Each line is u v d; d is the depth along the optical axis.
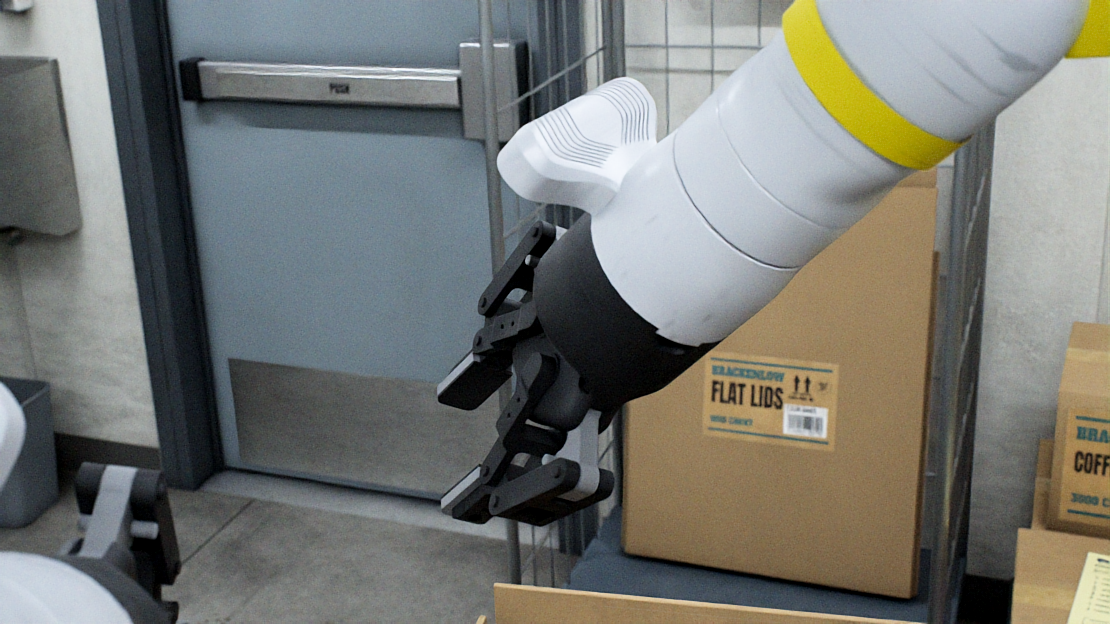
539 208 2.344
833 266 2.480
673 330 0.534
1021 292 2.513
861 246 2.456
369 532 3.199
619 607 0.691
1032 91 2.396
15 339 3.516
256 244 3.259
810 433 2.543
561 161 0.530
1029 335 2.532
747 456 2.597
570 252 0.555
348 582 3.004
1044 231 2.463
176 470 3.431
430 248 3.080
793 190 0.480
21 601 0.288
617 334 0.543
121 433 3.479
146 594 0.380
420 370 3.195
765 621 0.673
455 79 2.857
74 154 3.252
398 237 3.103
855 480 2.525
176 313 3.298
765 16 2.531
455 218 3.031
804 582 2.618
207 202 3.275
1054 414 2.560
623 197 0.532
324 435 3.361
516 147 0.529
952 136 0.438
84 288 3.372
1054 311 2.501
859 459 2.516
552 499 0.581
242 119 3.162
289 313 3.286
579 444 0.571
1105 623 1.918
